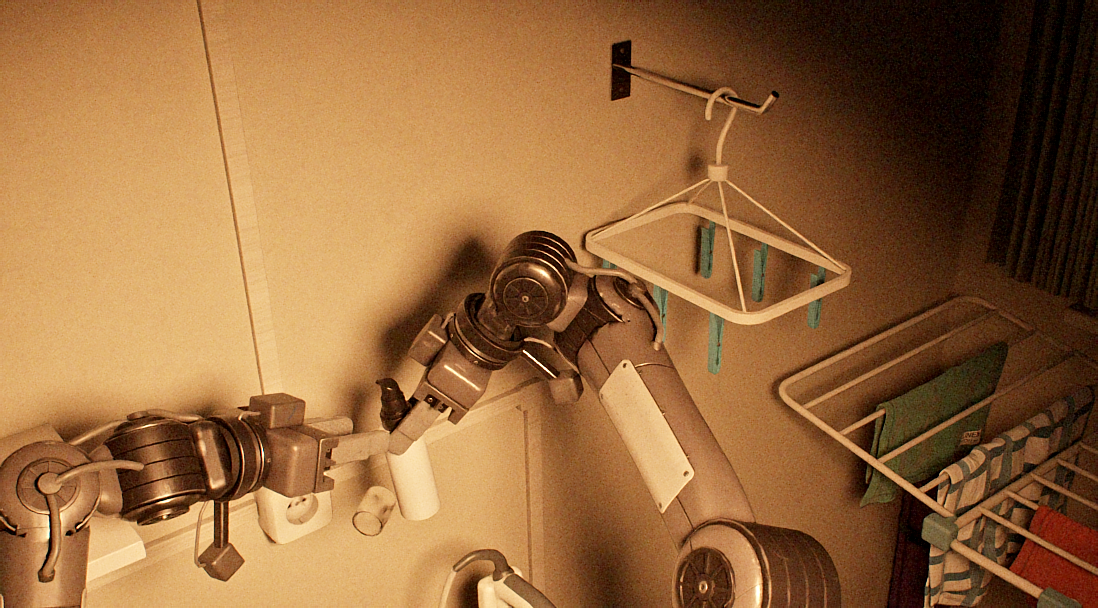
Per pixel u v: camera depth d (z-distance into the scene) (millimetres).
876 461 1633
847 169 1817
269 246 1225
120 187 1104
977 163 2039
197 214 1162
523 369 1532
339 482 1389
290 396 989
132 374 1183
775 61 1619
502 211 1408
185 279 1180
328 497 1345
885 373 2120
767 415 1933
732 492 850
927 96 1878
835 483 2154
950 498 1636
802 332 1907
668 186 1577
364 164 1261
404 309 1369
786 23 1604
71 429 1164
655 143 1530
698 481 843
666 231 1608
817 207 1806
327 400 1348
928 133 1919
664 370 926
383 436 1042
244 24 1120
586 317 975
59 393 1142
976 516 1590
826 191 1805
